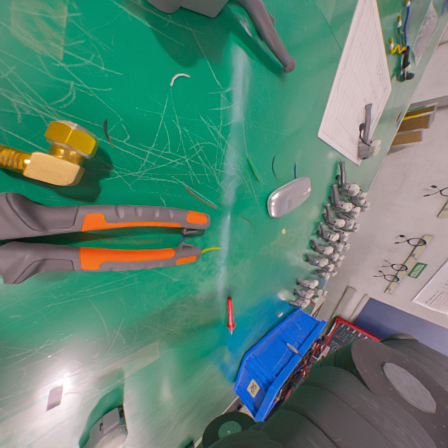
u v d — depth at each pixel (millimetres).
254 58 133
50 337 116
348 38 198
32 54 70
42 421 137
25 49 68
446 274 1732
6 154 67
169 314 186
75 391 147
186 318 210
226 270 225
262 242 260
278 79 157
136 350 175
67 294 113
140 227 127
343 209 407
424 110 1356
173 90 107
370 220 2123
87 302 123
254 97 148
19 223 71
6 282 76
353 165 402
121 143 100
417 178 1748
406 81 414
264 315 410
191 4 91
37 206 78
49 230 79
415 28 321
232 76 128
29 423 131
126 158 105
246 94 141
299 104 190
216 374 355
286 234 307
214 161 147
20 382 115
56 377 130
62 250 89
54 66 74
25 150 78
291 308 574
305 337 490
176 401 282
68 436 161
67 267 90
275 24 134
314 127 228
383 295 2191
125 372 177
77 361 137
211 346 287
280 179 224
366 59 244
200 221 134
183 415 325
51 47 72
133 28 85
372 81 285
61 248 90
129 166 107
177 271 169
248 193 193
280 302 457
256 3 105
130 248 129
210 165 146
